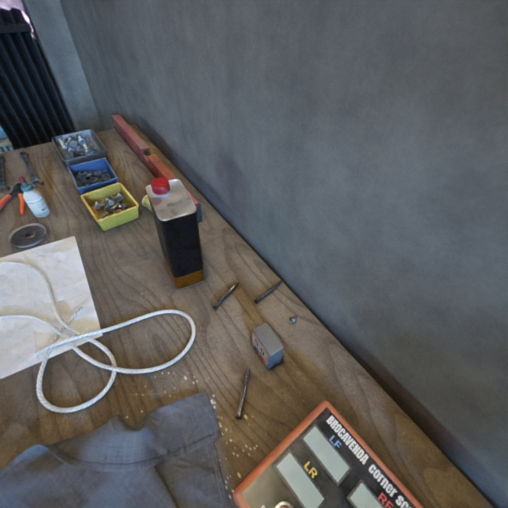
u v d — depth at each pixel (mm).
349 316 538
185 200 534
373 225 410
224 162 696
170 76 748
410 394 486
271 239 660
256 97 505
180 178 908
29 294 607
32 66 1531
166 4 624
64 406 474
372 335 506
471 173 286
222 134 651
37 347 534
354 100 357
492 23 233
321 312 611
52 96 1681
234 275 668
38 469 408
